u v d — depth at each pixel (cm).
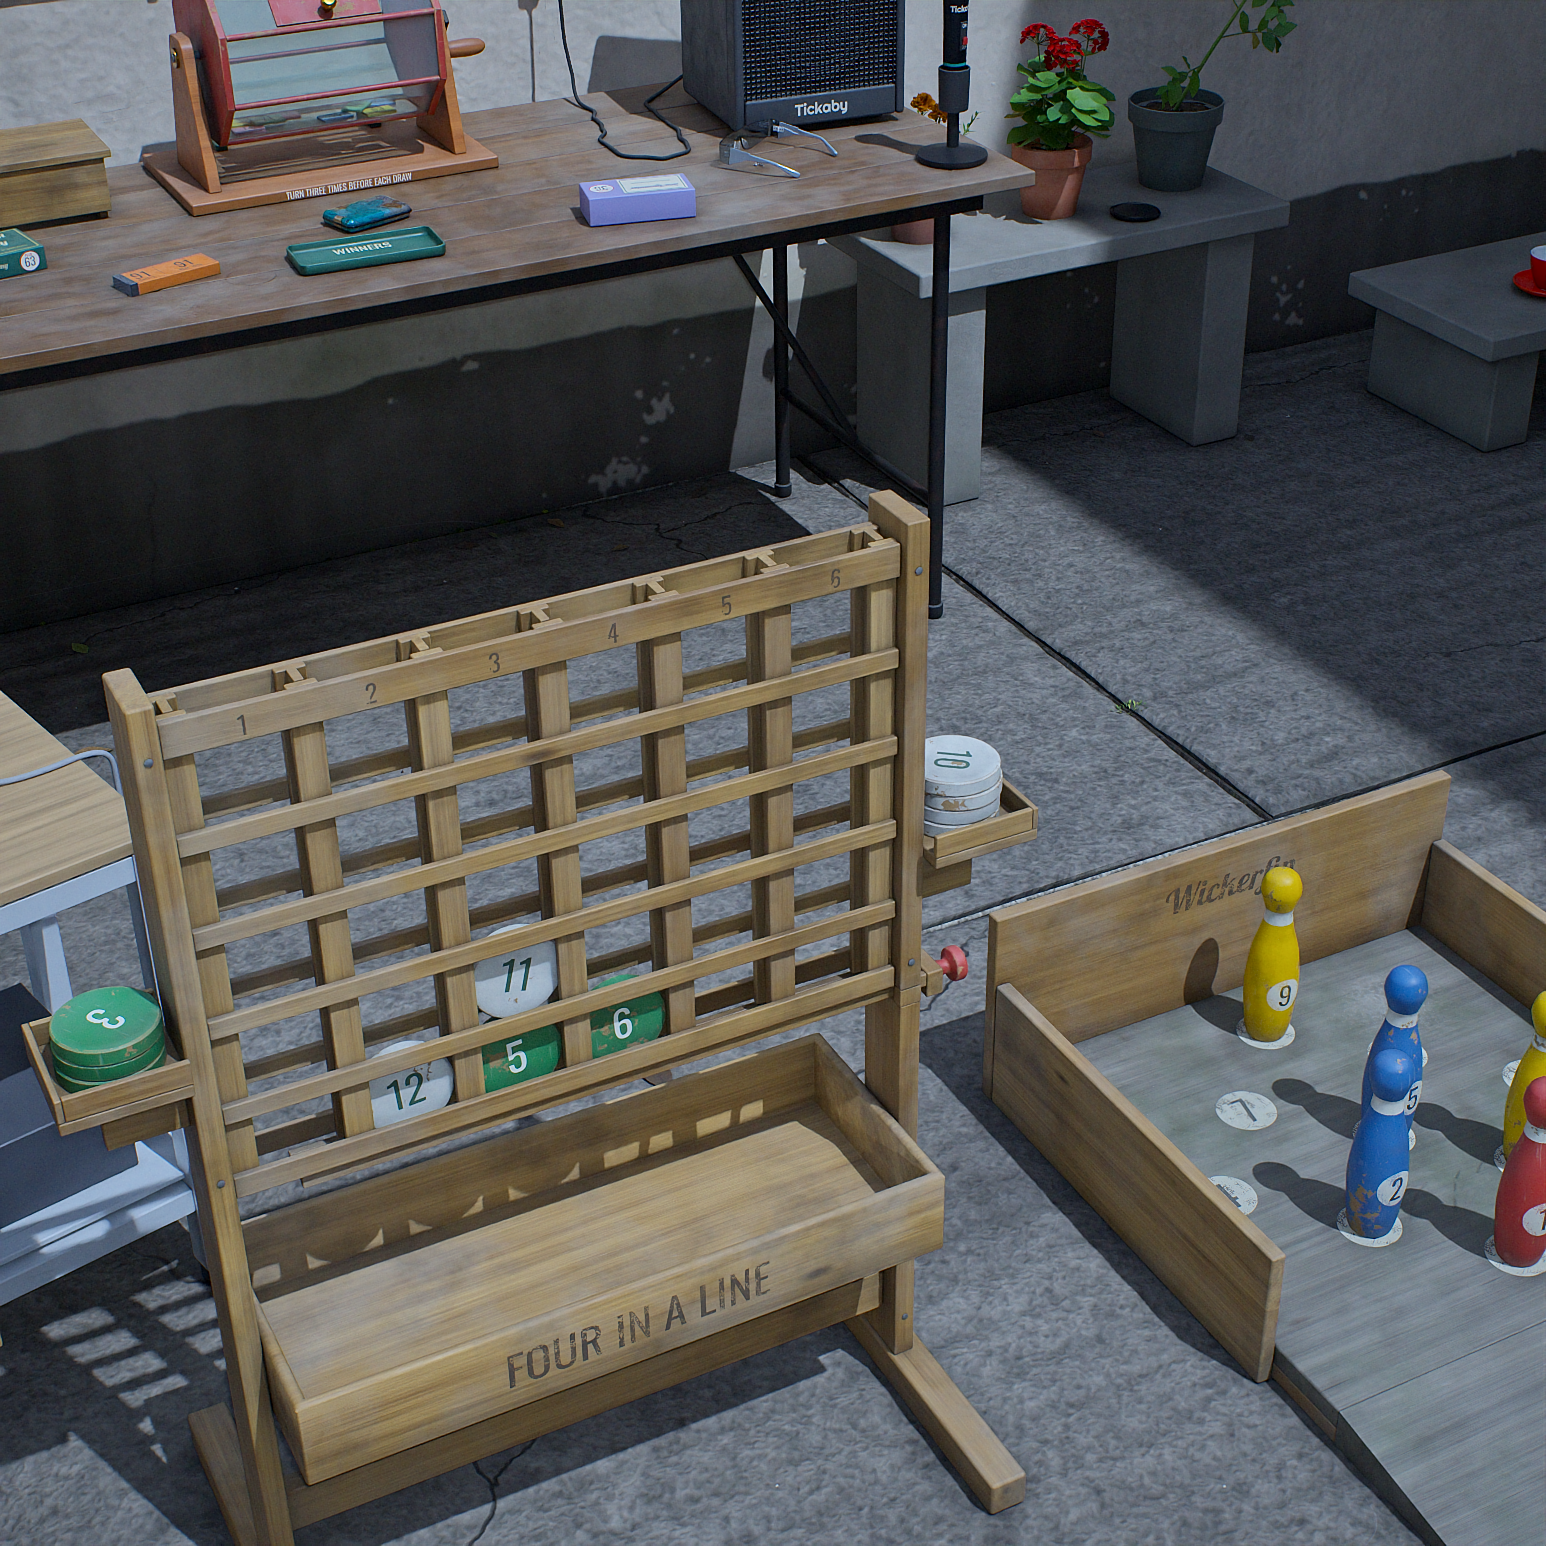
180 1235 271.6
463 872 196.3
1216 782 352.1
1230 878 291.1
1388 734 361.7
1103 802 346.6
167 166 356.1
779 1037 300.7
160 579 404.6
